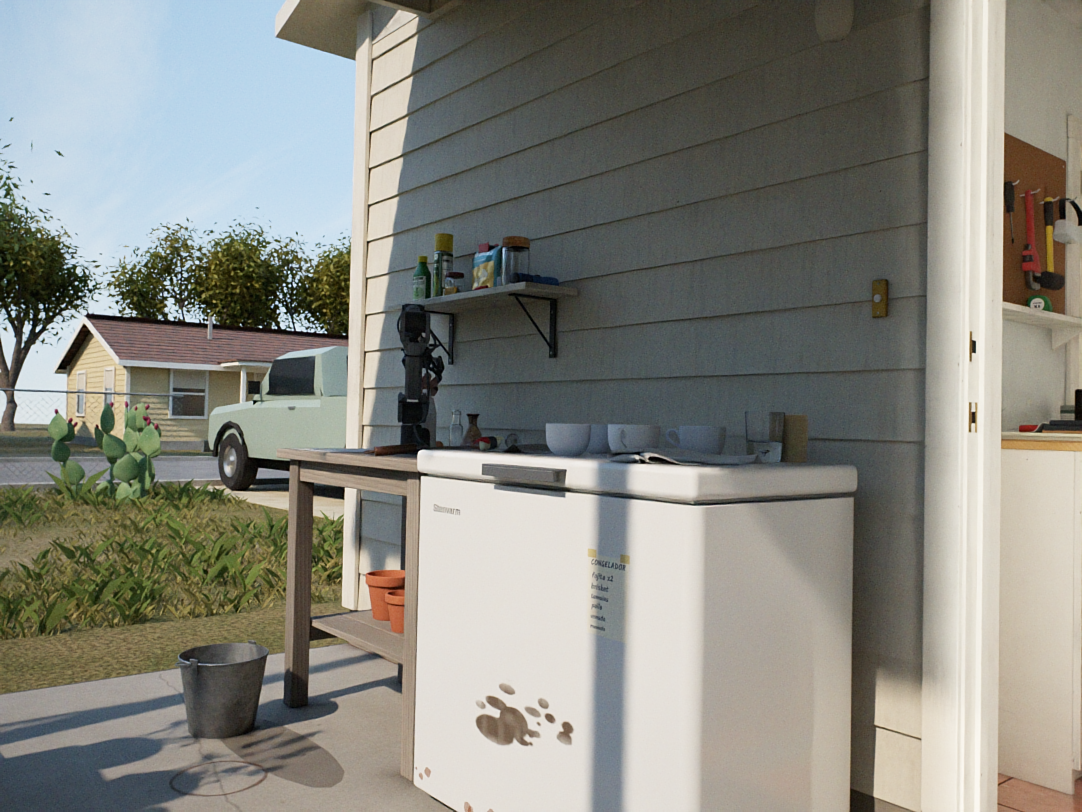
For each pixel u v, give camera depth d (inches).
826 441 81.02
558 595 71.48
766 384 86.17
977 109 72.08
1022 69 124.65
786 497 68.49
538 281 106.29
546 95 113.36
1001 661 97.93
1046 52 129.47
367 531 144.61
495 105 121.19
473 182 124.95
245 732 105.21
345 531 148.56
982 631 71.35
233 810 84.49
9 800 85.64
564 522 71.19
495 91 121.52
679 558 61.85
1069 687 92.66
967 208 71.39
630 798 64.73
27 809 83.78
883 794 75.41
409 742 92.57
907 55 75.90
